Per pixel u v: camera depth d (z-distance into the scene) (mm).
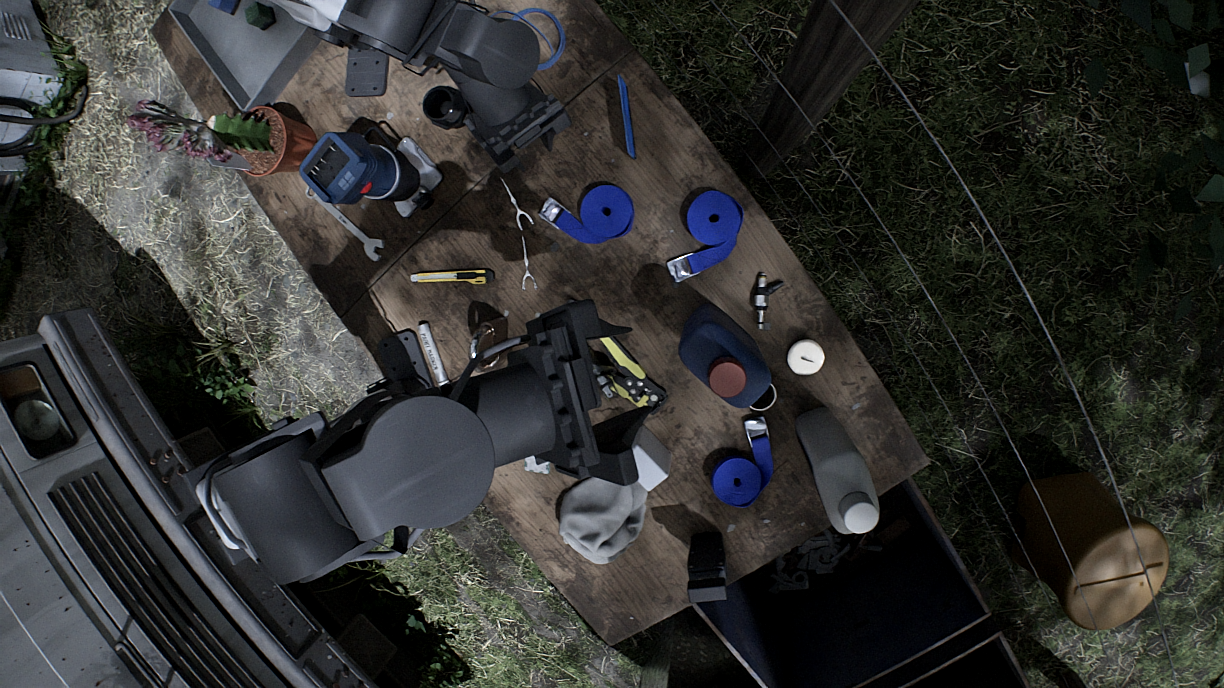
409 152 760
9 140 1696
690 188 724
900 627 1213
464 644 2059
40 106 1580
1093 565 1191
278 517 251
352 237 820
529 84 541
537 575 1918
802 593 1561
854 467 588
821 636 1379
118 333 2012
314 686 1452
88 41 1714
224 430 1987
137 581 1226
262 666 1406
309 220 825
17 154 1727
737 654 1178
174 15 726
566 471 379
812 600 1536
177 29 780
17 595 924
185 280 1885
